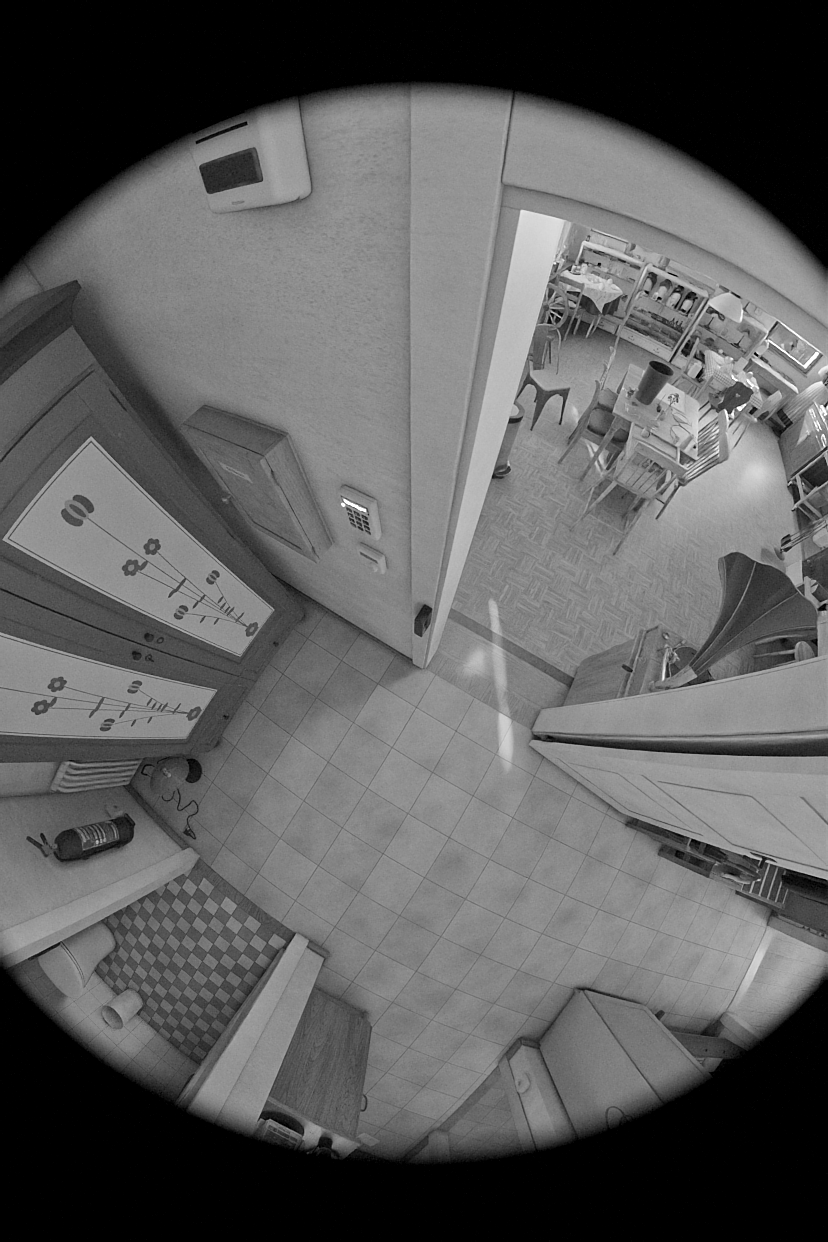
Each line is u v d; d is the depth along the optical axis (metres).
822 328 0.088
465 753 1.853
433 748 1.860
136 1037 0.932
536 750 1.845
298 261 0.237
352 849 1.654
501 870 1.621
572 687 1.875
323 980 1.356
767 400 2.433
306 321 0.310
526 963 1.409
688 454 1.769
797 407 2.758
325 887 1.570
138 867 1.175
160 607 0.964
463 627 2.114
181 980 1.257
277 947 1.417
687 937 1.386
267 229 0.207
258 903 1.509
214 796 1.716
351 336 0.309
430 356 0.282
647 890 1.535
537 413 2.623
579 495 2.527
